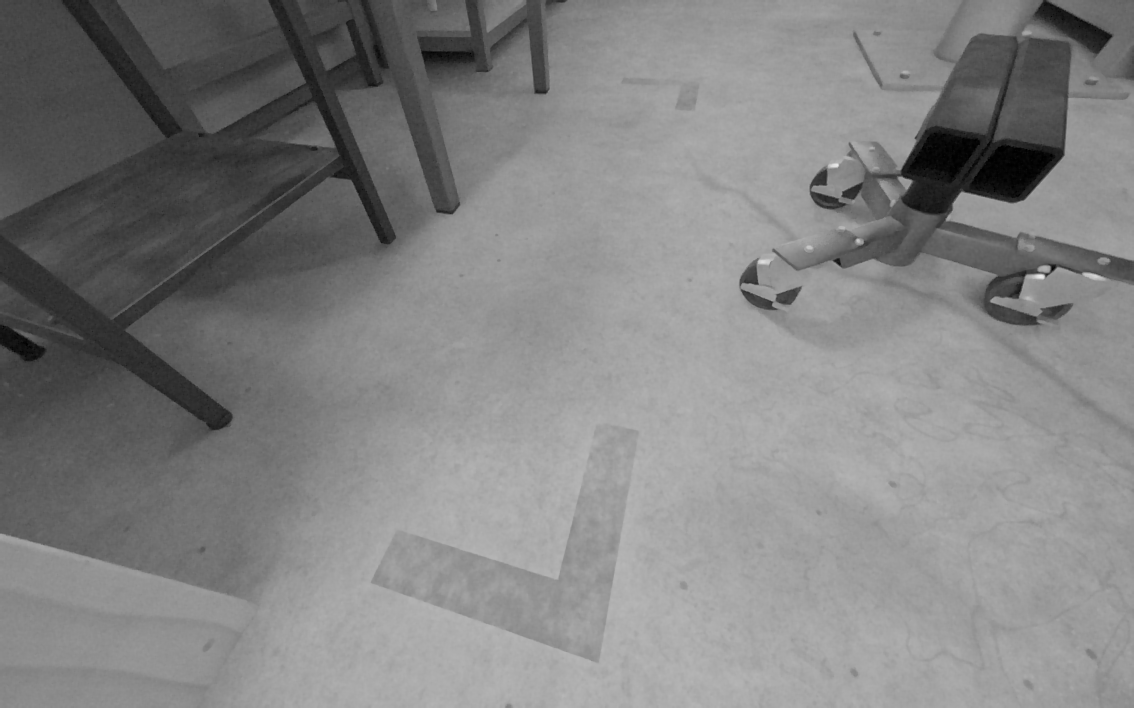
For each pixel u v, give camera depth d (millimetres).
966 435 411
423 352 523
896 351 482
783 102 956
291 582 360
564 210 715
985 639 308
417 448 436
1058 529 353
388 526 386
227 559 375
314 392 492
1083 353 466
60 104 651
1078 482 376
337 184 822
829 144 814
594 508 386
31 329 396
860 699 290
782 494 384
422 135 624
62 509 415
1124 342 472
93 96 686
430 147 636
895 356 478
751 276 523
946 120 335
